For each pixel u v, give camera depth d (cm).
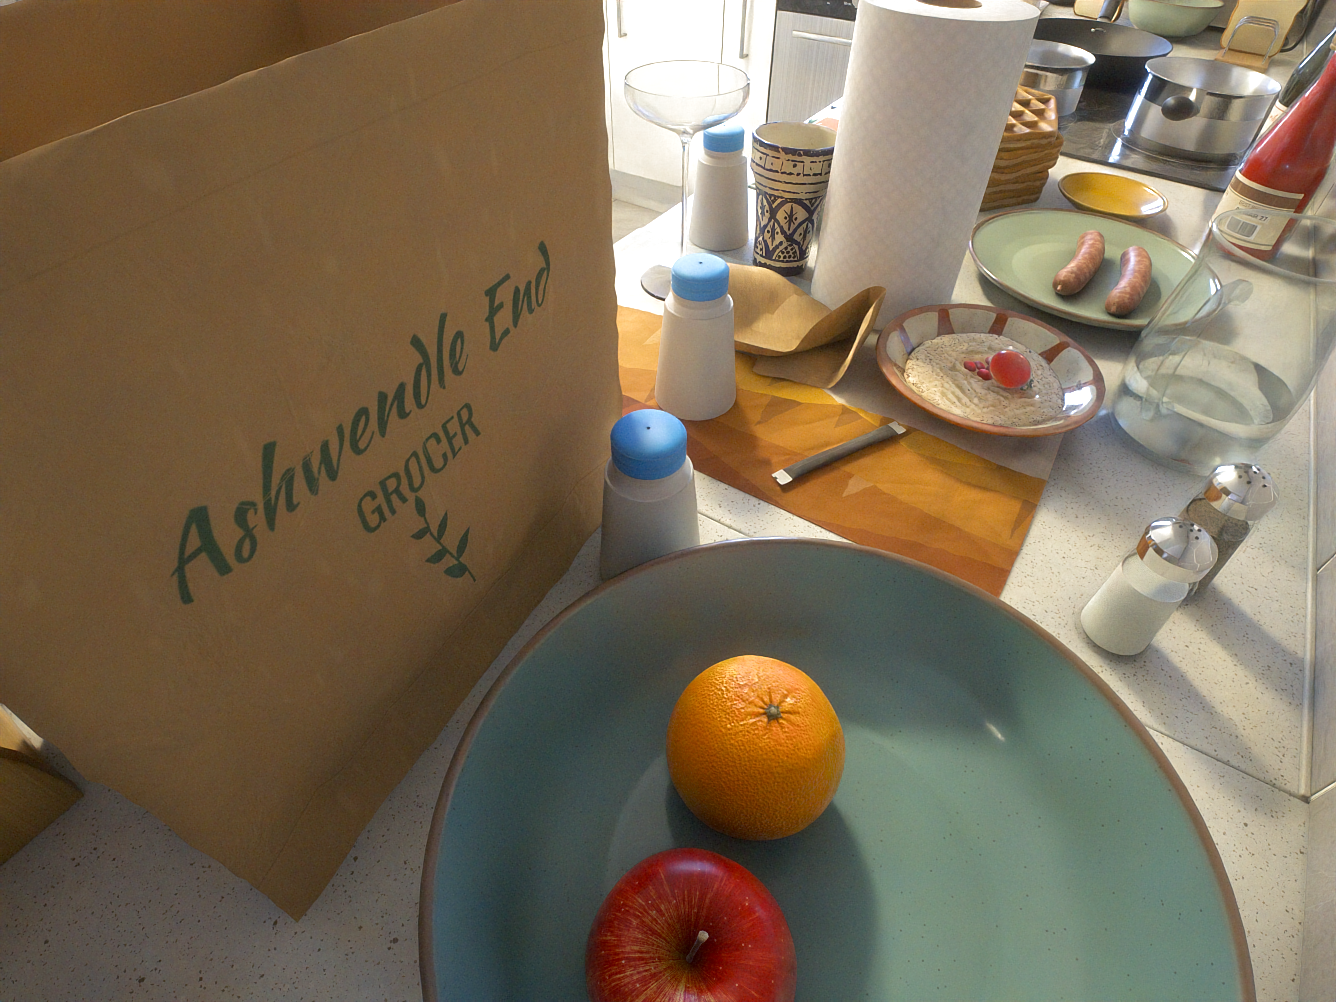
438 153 23.7
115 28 27.8
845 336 57.9
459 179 24.9
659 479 35.5
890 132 50.3
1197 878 24.9
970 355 54.7
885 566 34.7
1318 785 32.6
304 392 22.0
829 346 59.1
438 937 23.6
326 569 25.6
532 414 34.7
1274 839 31.9
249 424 20.7
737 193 67.7
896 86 48.3
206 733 22.8
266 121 18.1
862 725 35.0
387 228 22.8
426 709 34.6
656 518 36.7
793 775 26.9
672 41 227.8
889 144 50.8
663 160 257.3
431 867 24.8
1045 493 47.5
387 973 28.6
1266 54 117.3
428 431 28.1
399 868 31.4
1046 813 30.8
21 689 16.7
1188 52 126.6
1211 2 131.3
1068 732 30.8
